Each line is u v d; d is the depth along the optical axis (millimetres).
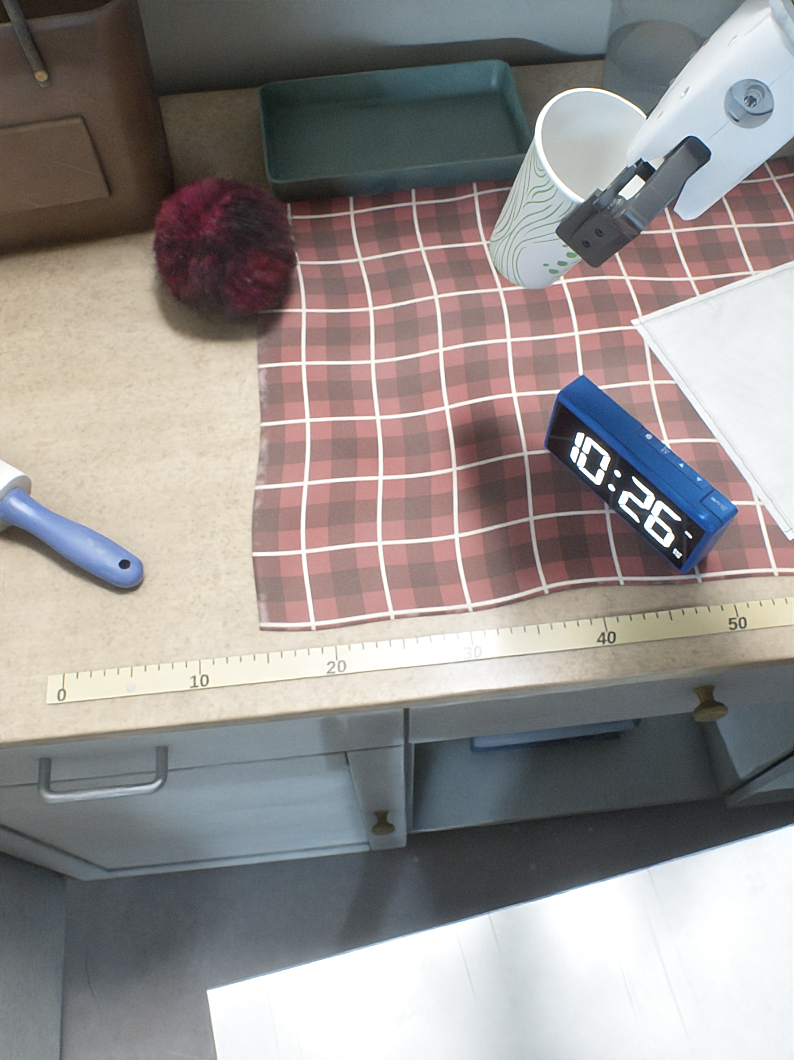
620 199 433
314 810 1074
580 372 779
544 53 980
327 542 707
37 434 760
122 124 750
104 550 681
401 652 664
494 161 856
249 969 1360
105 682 657
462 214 867
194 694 653
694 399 763
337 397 771
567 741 1406
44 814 946
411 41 952
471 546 704
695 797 1390
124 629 677
